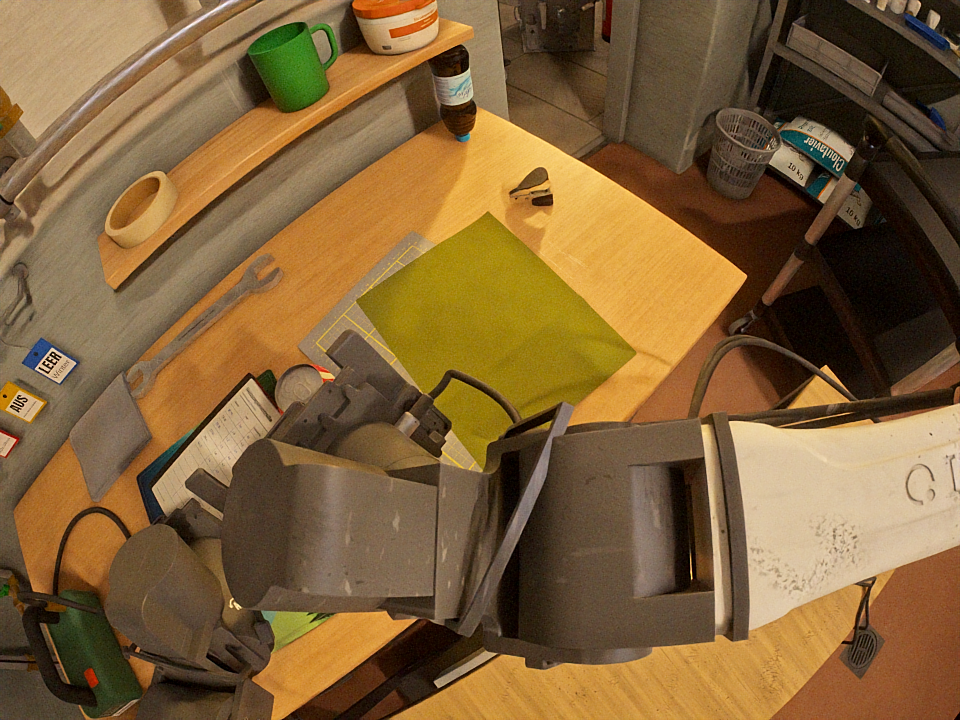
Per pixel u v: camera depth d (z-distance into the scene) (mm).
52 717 606
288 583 101
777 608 93
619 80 1579
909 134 978
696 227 1620
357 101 598
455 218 610
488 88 752
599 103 2019
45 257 388
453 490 143
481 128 694
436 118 727
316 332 554
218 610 217
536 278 550
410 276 572
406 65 491
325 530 107
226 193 550
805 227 1567
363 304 562
